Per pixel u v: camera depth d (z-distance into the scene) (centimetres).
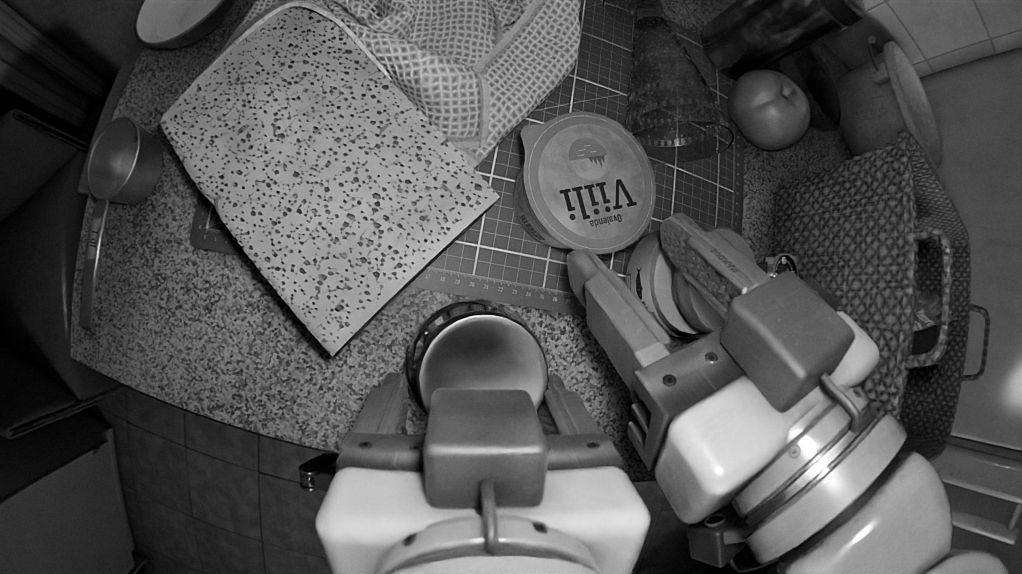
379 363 25.4
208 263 22.3
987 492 15.2
